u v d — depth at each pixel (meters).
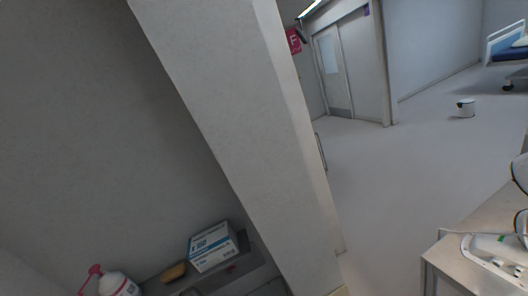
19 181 0.484
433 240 1.541
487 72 3.712
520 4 3.394
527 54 2.496
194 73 0.330
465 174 1.947
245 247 0.643
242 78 0.354
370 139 3.276
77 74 0.441
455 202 1.738
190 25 0.305
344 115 4.506
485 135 2.298
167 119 0.526
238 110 0.372
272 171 0.441
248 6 0.316
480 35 4.085
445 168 2.116
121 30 0.434
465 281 0.553
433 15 3.622
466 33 3.969
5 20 0.379
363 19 2.962
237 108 0.370
